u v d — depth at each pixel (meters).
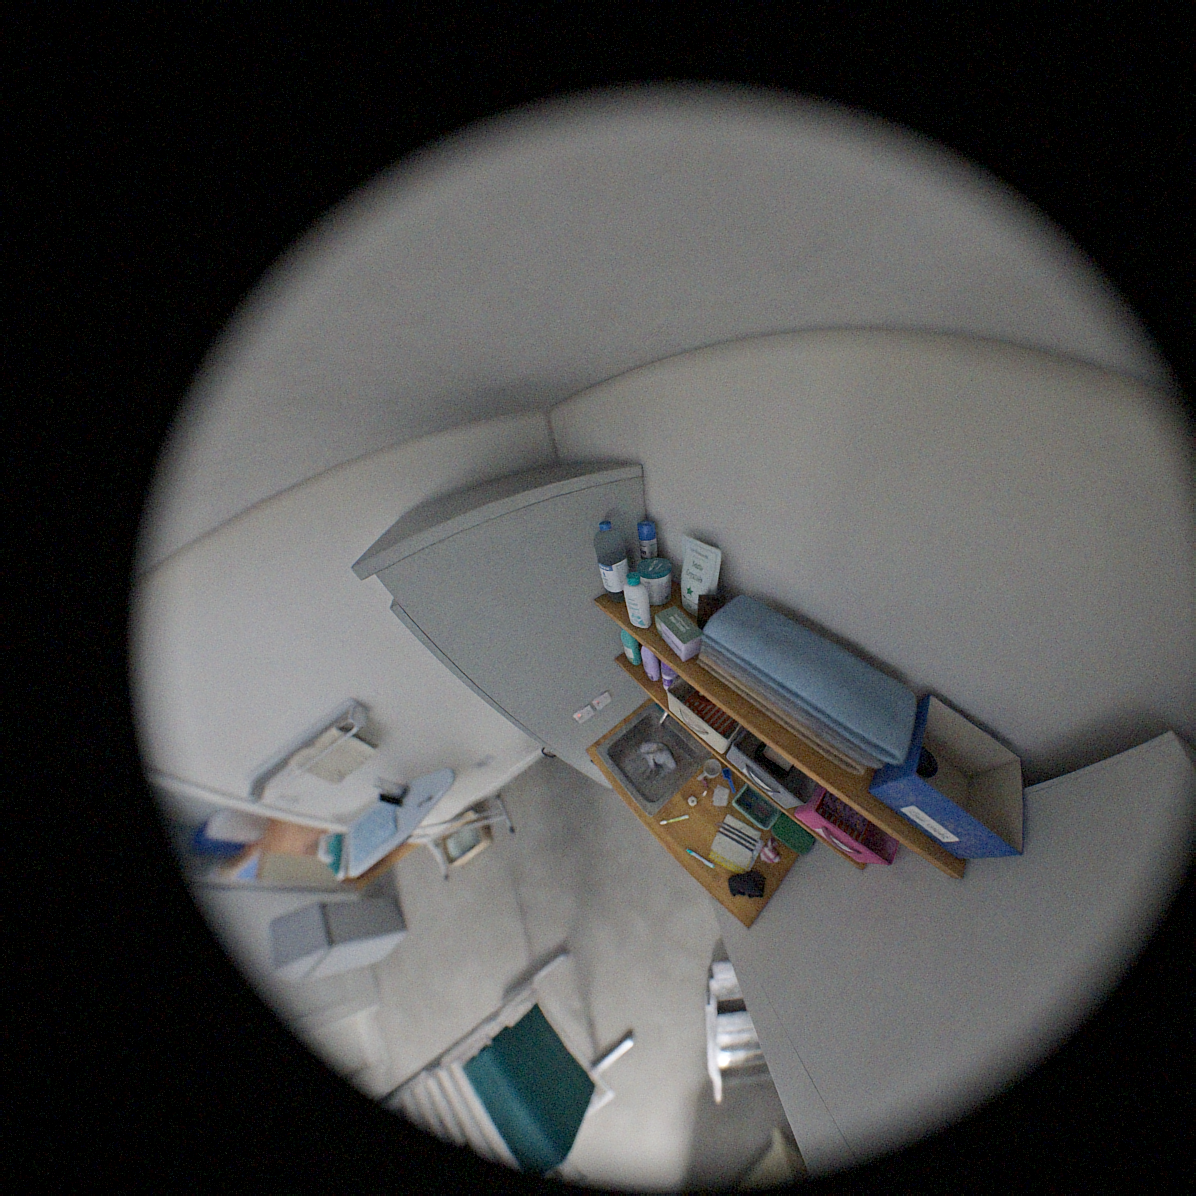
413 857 1.103
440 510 0.457
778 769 0.619
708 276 0.123
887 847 0.398
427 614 0.396
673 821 0.927
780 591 0.535
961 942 0.130
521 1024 0.346
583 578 0.683
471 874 1.141
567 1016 0.610
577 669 0.852
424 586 0.369
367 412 0.201
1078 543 0.116
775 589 0.543
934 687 0.355
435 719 1.036
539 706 0.790
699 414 0.412
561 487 0.489
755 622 0.455
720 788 1.035
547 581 0.599
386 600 0.662
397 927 0.679
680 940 1.006
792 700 0.401
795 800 0.499
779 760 0.623
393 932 0.630
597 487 0.560
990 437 0.146
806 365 0.242
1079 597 0.131
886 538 0.315
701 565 0.590
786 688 0.391
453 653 0.479
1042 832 0.134
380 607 0.651
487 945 0.826
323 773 0.510
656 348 0.309
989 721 0.285
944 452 0.194
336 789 0.625
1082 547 0.113
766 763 0.641
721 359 0.310
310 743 0.476
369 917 0.581
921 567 0.293
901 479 0.253
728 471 0.454
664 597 0.704
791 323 0.195
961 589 0.259
